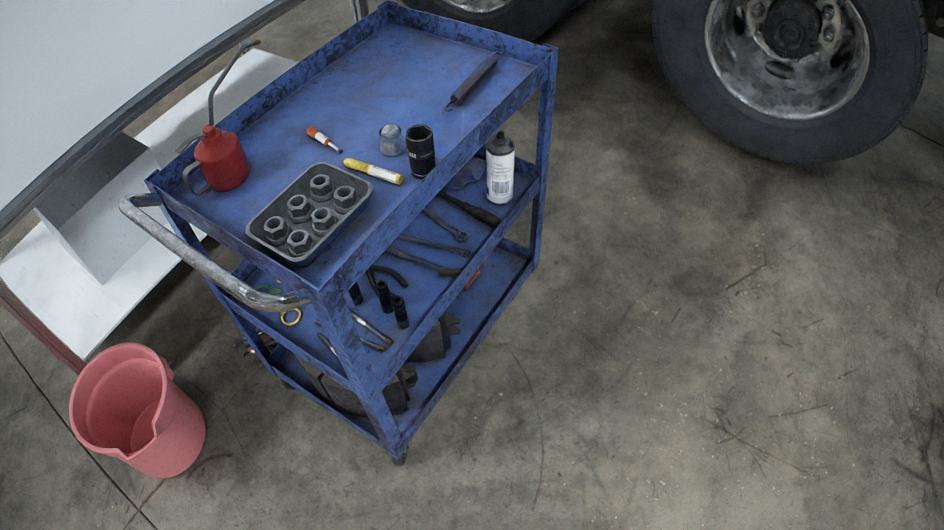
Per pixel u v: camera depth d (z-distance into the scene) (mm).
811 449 1464
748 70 1975
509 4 2207
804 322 1726
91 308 1520
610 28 2829
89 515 1348
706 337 1706
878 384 1573
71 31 964
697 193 2082
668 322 1743
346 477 1462
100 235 1497
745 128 1992
